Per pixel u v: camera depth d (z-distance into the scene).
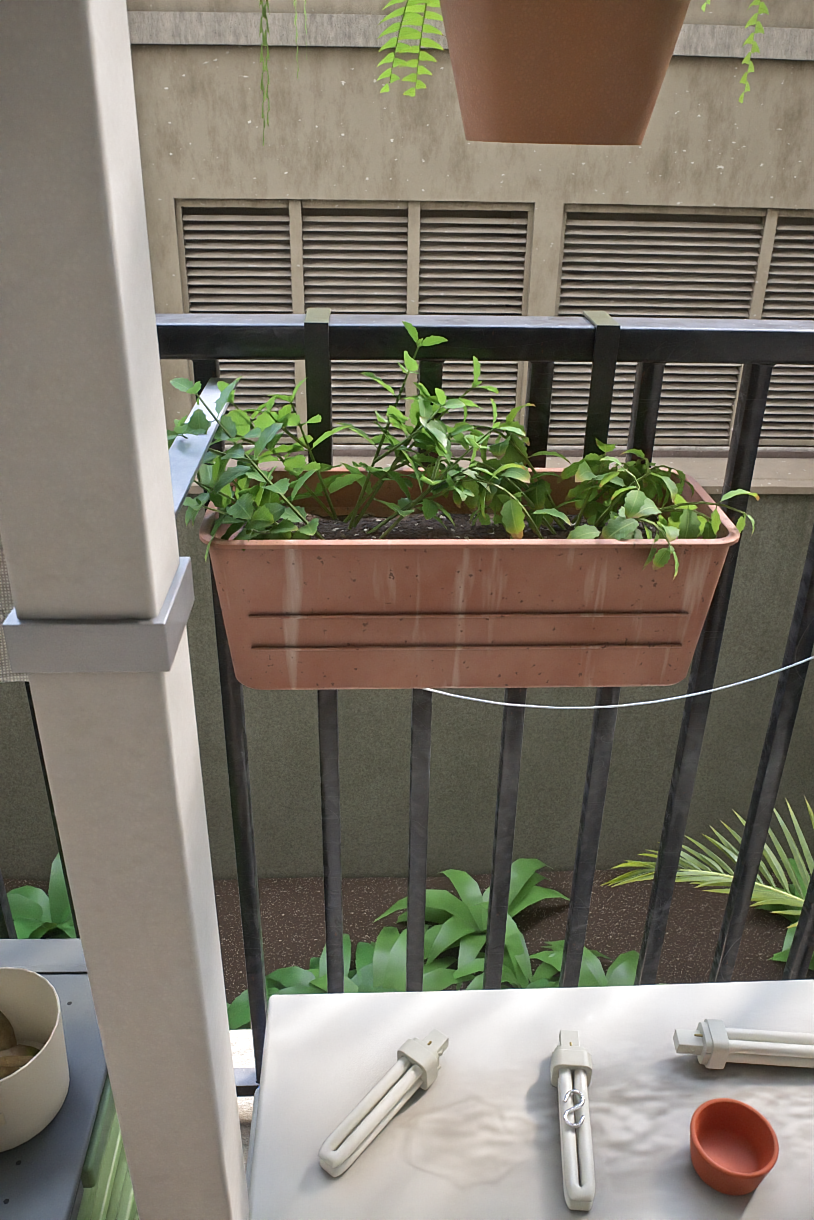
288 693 5.204
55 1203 0.693
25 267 0.336
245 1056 1.335
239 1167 0.640
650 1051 0.875
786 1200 0.751
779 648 5.210
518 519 0.748
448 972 4.886
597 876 5.838
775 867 2.228
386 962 4.884
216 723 5.273
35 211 0.328
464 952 5.081
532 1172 0.771
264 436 0.701
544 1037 0.887
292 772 5.448
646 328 0.794
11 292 0.339
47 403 0.358
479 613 0.738
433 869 5.828
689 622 0.752
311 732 5.328
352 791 5.528
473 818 5.658
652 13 0.589
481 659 0.763
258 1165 0.773
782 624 5.141
